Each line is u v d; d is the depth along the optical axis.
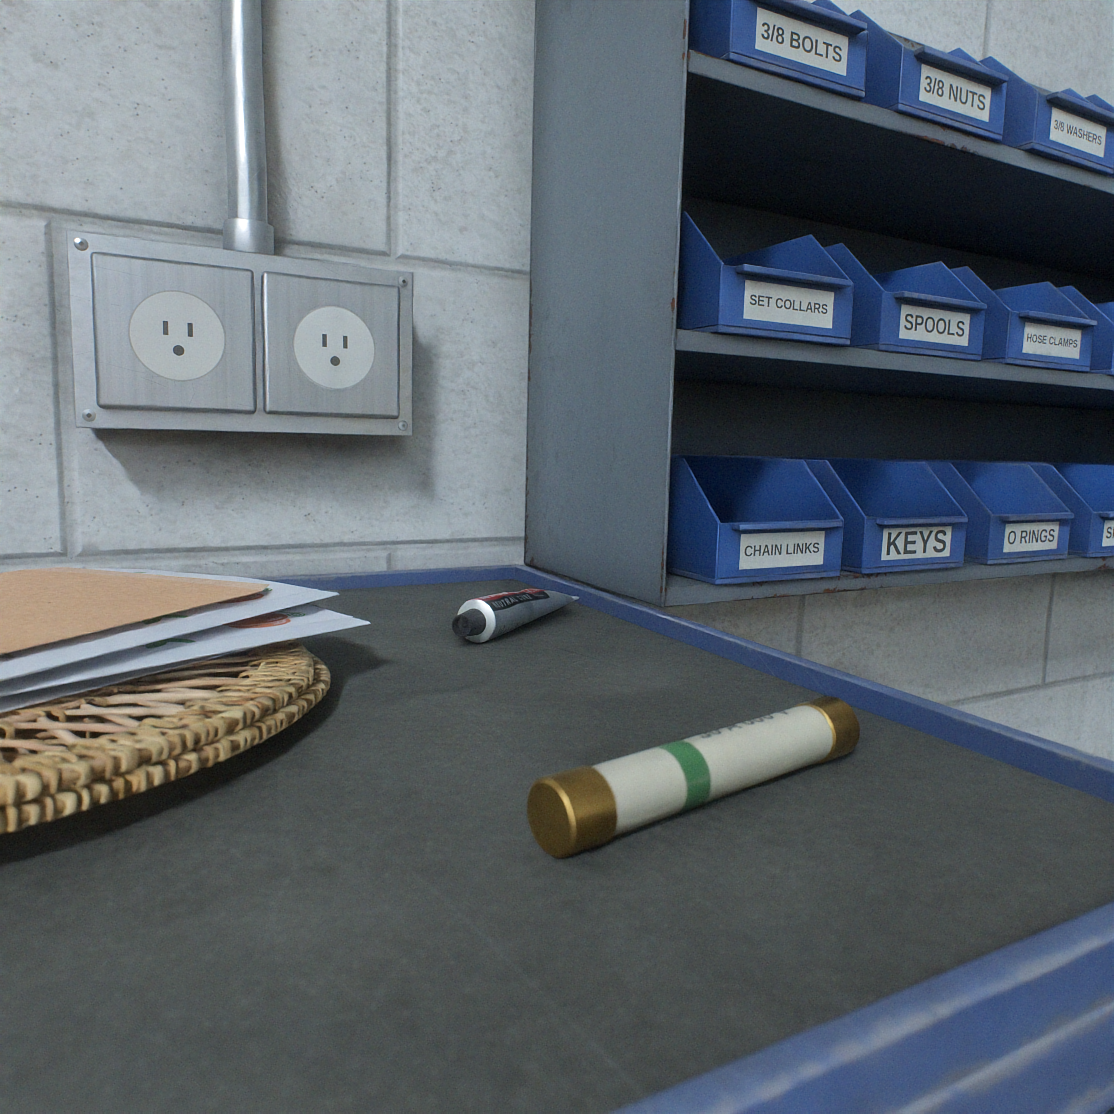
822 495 0.562
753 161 0.597
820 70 0.495
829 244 0.763
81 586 0.358
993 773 0.278
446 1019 0.153
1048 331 0.628
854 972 0.170
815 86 0.498
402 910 0.188
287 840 0.219
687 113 0.514
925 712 0.318
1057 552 0.671
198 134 0.516
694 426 0.717
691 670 0.395
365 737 0.296
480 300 0.615
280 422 0.511
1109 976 0.170
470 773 0.266
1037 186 0.637
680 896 0.197
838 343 0.524
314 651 0.411
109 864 0.205
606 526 0.544
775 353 0.509
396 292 0.526
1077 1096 0.170
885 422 0.826
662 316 0.480
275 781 0.256
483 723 0.313
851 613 0.842
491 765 0.273
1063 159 0.611
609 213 0.526
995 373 0.610
